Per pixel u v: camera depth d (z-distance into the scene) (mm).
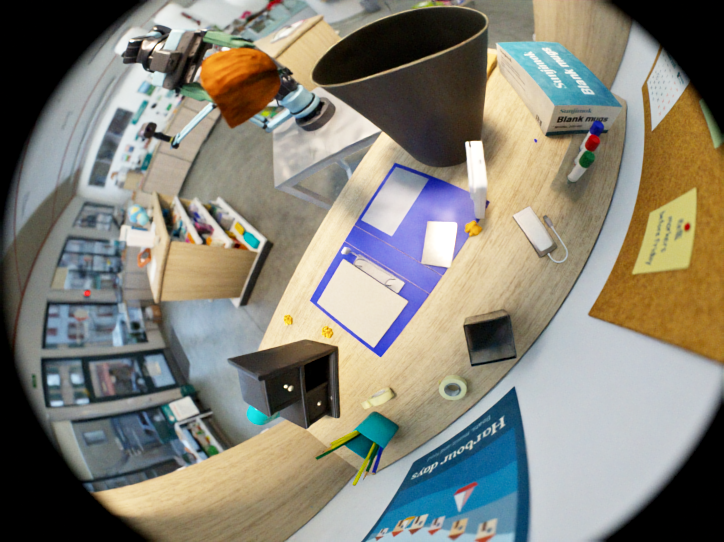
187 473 279
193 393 2649
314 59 1000
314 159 693
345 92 210
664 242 101
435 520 124
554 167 335
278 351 440
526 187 363
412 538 105
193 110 2434
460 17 148
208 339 2457
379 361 472
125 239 1207
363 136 618
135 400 1826
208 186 2719
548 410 171
